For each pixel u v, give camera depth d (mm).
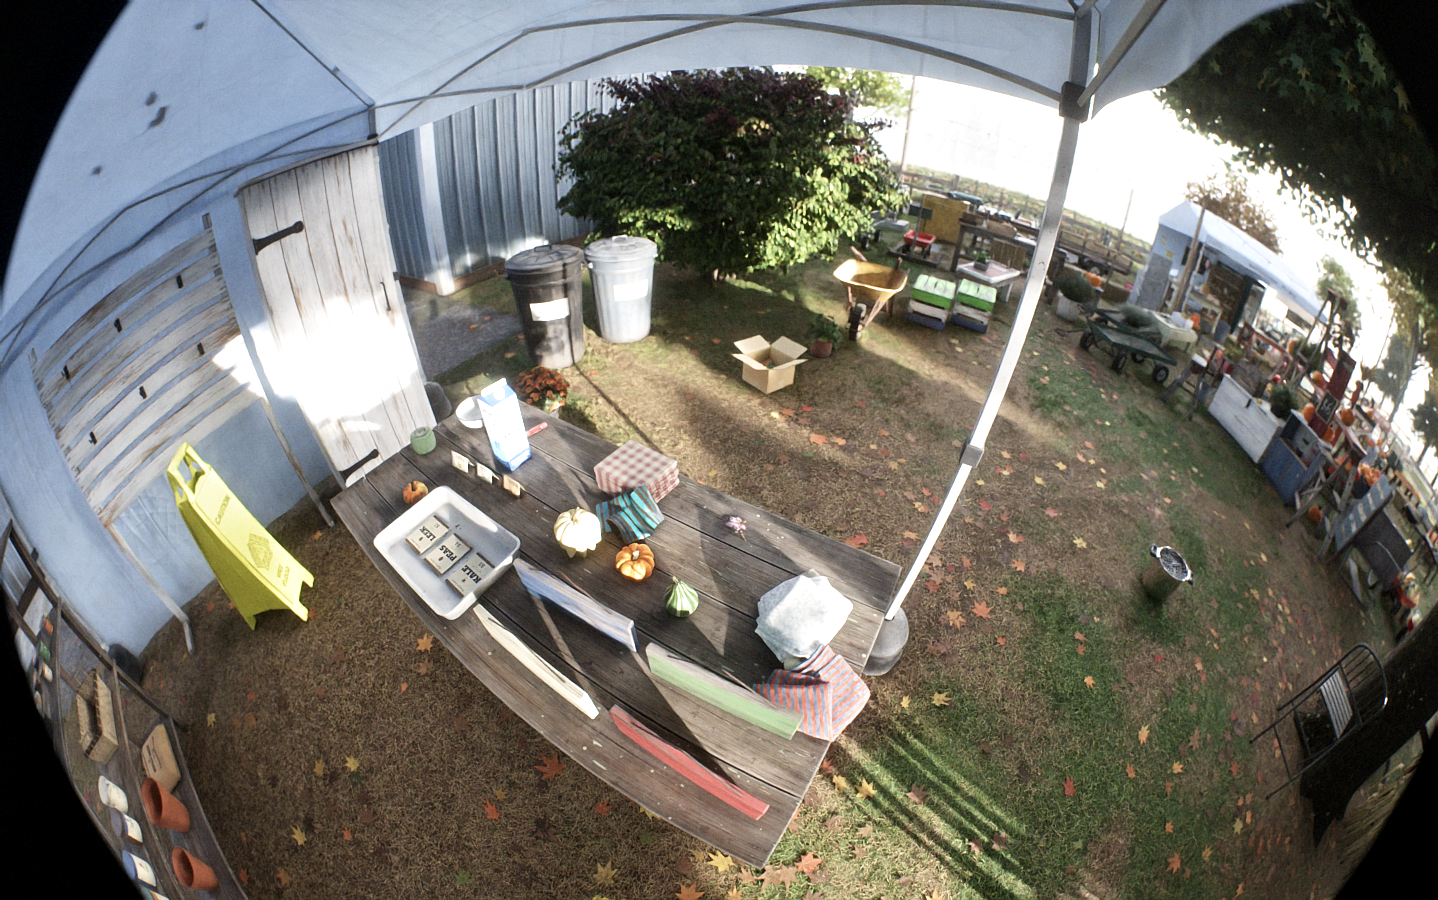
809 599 904
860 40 676
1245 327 6802
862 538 2116
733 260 3537
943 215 7865
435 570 936
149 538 892
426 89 1269
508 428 1184
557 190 5324
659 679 812
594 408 2801
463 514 1096
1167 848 713
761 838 574
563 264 2749
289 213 1084
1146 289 6313
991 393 920
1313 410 2060
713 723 747
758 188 3025
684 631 904
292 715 1025
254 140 963
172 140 461
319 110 1187
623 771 656
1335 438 1906
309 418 1566
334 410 1609
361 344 1650
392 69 1135
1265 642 1322
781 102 2911
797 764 687
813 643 840
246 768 728
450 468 1234
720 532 1129
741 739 724
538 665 701
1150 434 3067
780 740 725
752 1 714
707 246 3599
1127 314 4544
